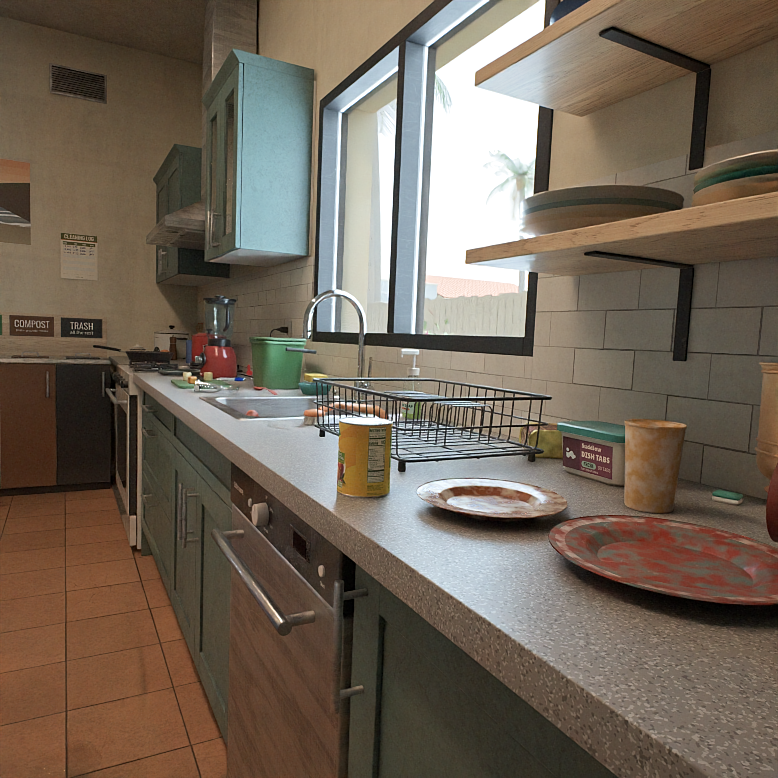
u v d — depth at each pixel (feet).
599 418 3.912
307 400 6.915
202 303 15.097
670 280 3.449
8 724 5.581
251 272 11.322
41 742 5.360
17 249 13.700
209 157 9.502
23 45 13.378
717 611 1.674
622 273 3.745
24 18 13.192
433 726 2.086
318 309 8.362
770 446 2.335
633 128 3.726
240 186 8.017
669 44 3.018
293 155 8.304
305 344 7.881
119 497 10.878
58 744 5.343
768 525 2.109
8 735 5.433
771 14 2.714
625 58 3.183
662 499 2.631
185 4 12.355
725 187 2.355
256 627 3.781
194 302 15.614
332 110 8.175
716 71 3.251
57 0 12.404
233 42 10.583
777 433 2.302
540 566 1.958
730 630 1.563
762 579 1.831
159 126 14.821
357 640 2.565
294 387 7.878
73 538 10.517
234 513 4.257
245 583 3.251
